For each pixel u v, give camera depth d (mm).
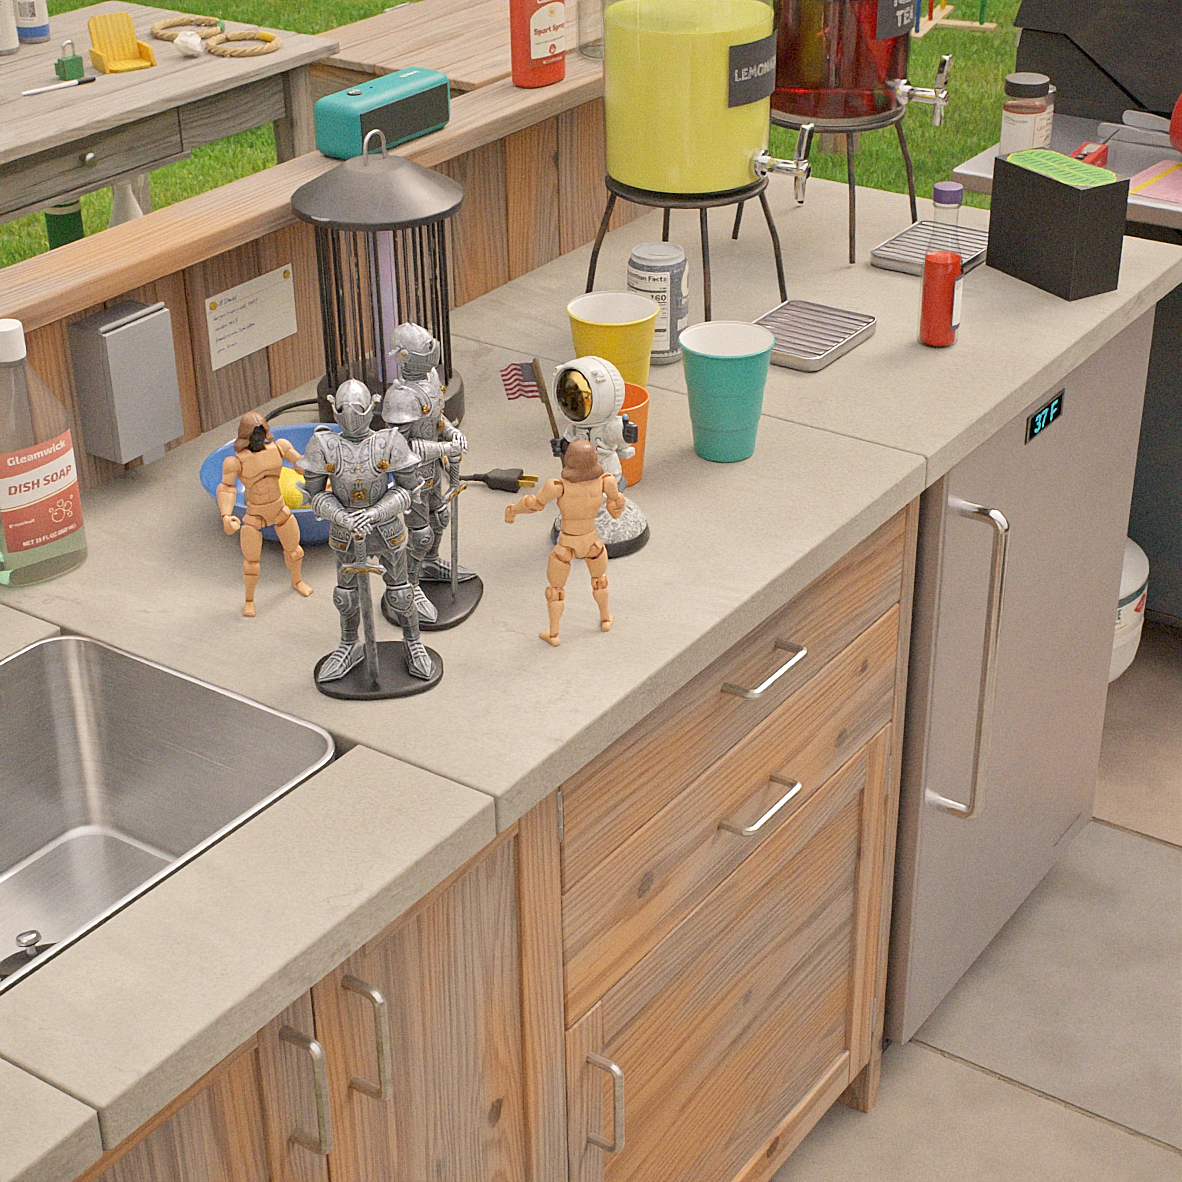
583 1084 1893
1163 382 3237
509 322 2393
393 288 2072
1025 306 2416
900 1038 2534
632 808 1829
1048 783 2734
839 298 2446
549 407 1881
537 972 1765
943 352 2298
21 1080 1291
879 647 2197
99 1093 1280
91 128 3700
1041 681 2598
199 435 2128
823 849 2235
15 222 5538
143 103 3790
